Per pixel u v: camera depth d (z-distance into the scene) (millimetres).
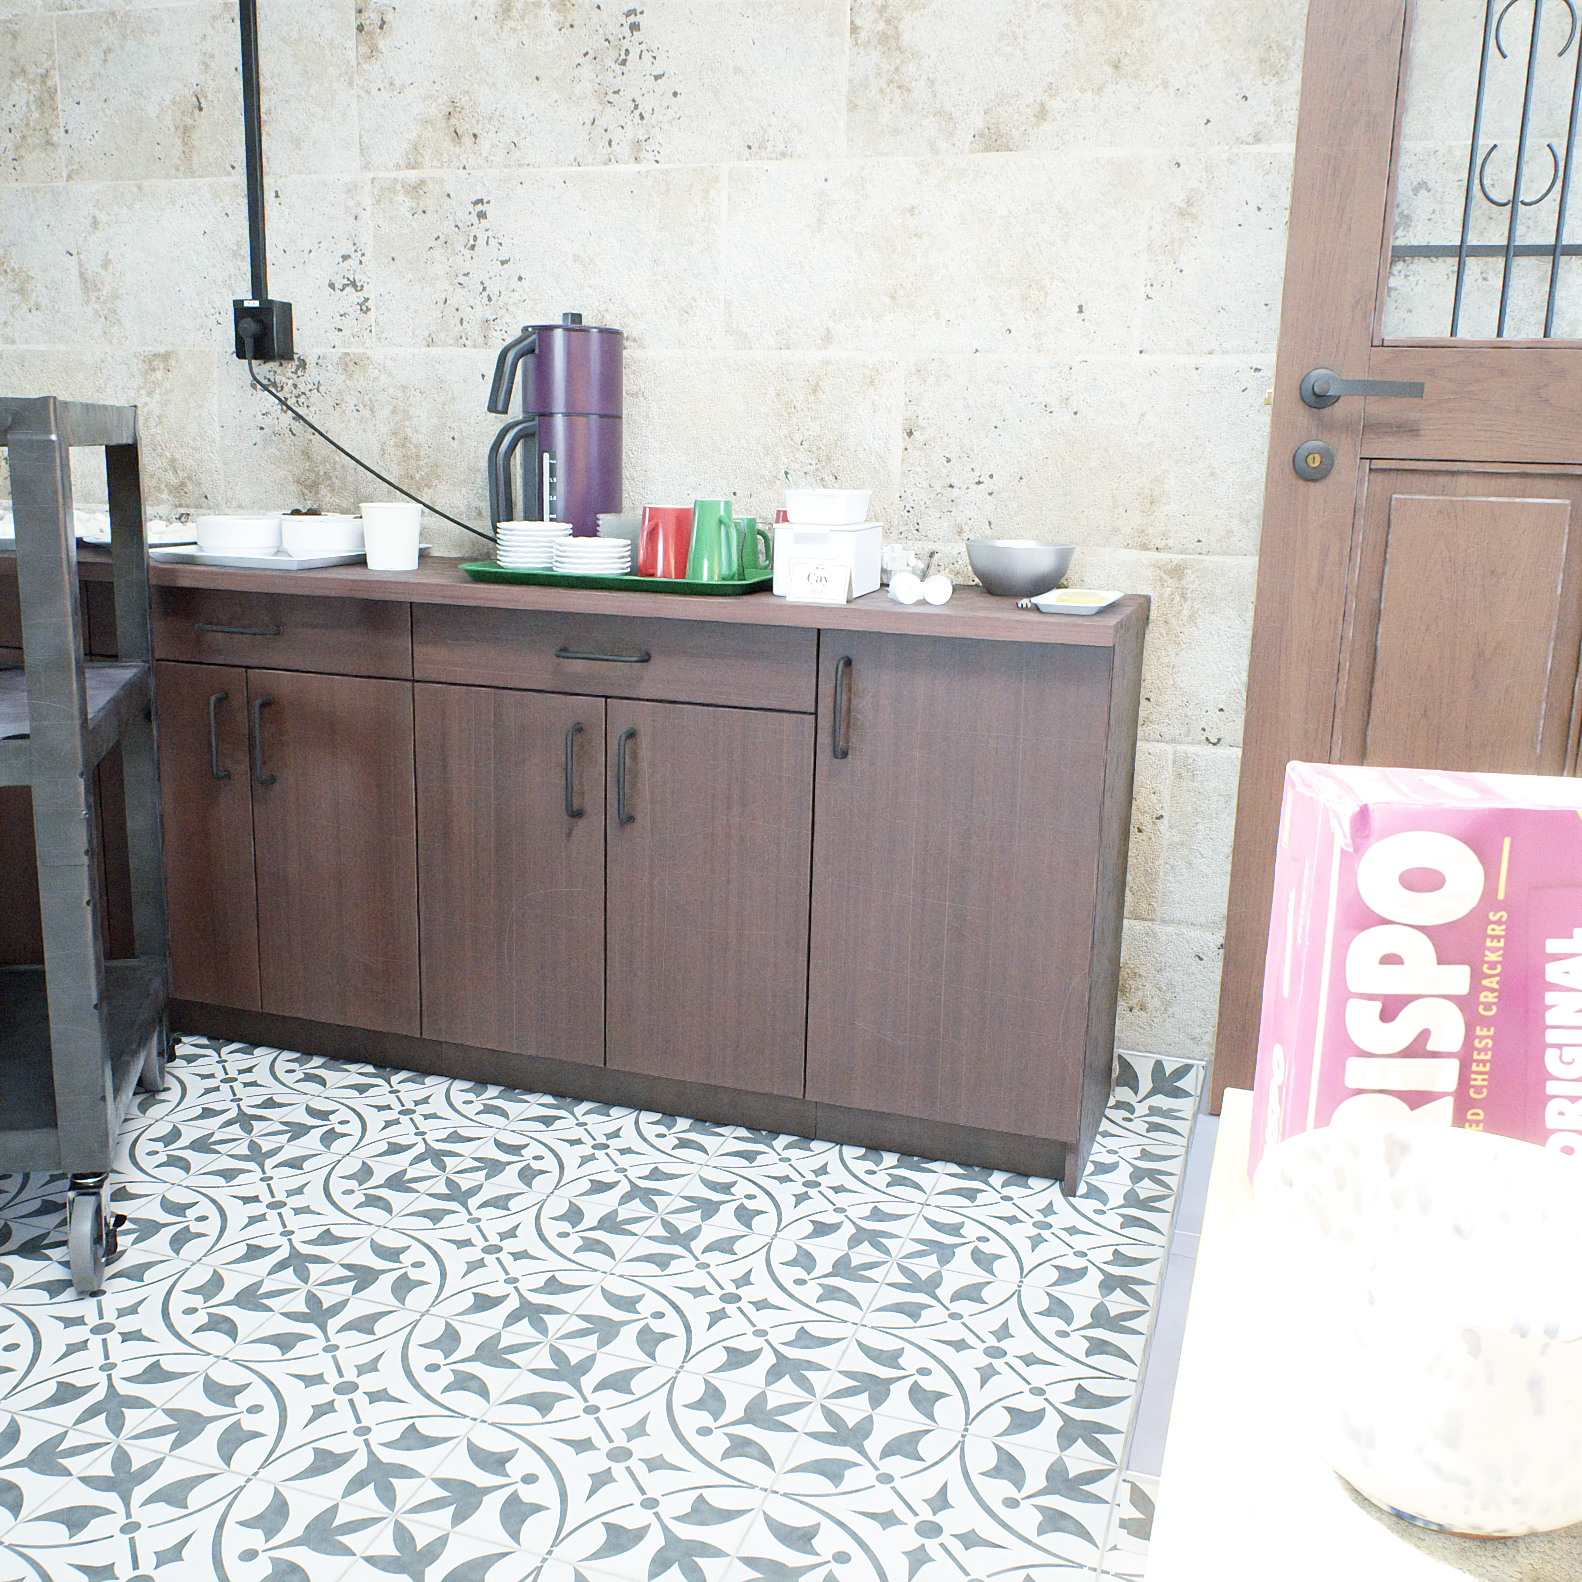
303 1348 1825
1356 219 2029
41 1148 1905
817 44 2420
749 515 2604
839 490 2326
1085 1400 1765
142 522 2352
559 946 2408
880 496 2528
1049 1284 2008
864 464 2526
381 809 2462
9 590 2612
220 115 2772
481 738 2381
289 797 2513
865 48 2400
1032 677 2096
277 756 2505
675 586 2223
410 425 2770
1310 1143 447
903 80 2392
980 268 2409
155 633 2535
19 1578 1450
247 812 2545
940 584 2174
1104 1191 2264
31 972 2472
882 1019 2260
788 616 2135
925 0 2359
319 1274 1985
